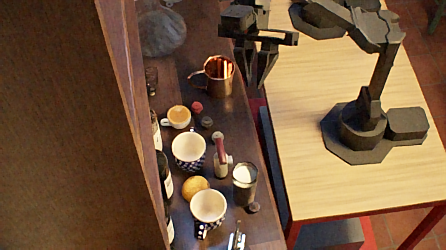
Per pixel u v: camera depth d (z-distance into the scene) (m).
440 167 1.402
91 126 0.429
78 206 0.551
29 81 0.366
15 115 0.396
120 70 0.592
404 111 1.436
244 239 1.212
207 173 1.414
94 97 0.397
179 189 1.389
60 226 0.586
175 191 1.386
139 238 0.661
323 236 1.991
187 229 1.329
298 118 1.488
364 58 1.606
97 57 0.360
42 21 0.321
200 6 1.747
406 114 1.430
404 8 2.984
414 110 1.437
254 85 2.684
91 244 0.649
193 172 1.406
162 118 1.508
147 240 0.673
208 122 1.457
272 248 1.301
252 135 1.477
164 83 1.575
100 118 0.422
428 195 1.357
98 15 0.327
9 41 0.329
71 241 0.629
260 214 1.350
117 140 0.455
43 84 0.372
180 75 1.591
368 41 1.046
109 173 0.503
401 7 2.988
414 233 1.627
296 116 1.492
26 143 0.432
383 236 2.248
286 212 2.046
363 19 1.074
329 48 1.627
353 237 1.988
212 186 1.393
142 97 0.987
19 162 0.455
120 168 0.498
